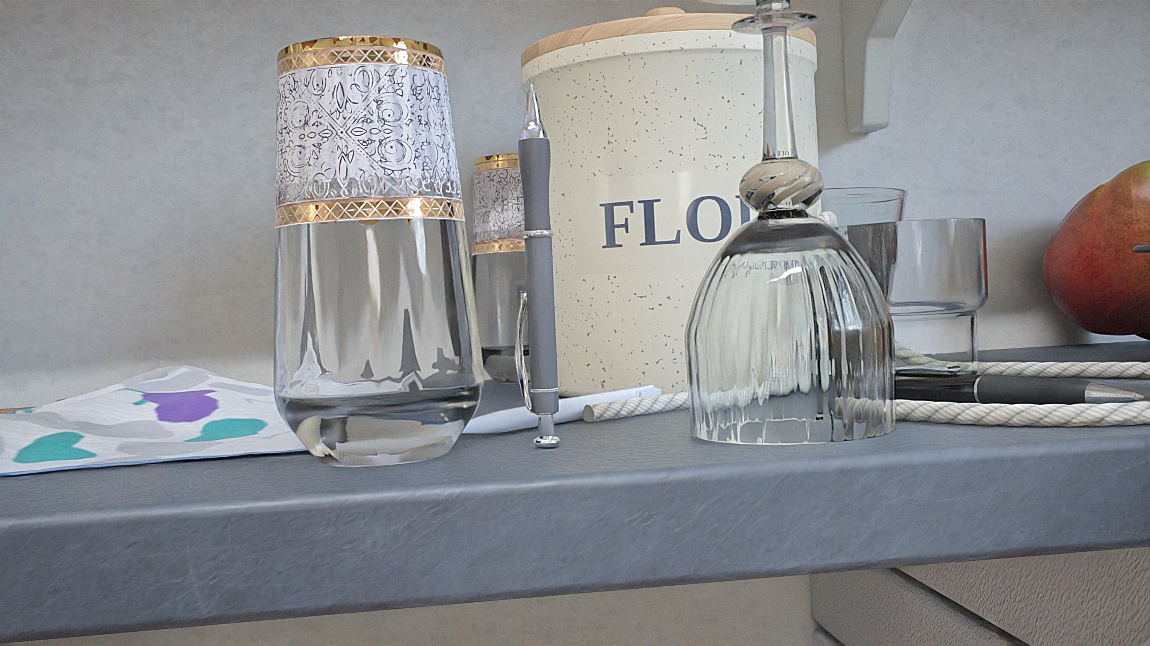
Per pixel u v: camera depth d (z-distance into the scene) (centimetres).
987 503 37.7
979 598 56.8
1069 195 85.6
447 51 79.4
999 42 84.6
